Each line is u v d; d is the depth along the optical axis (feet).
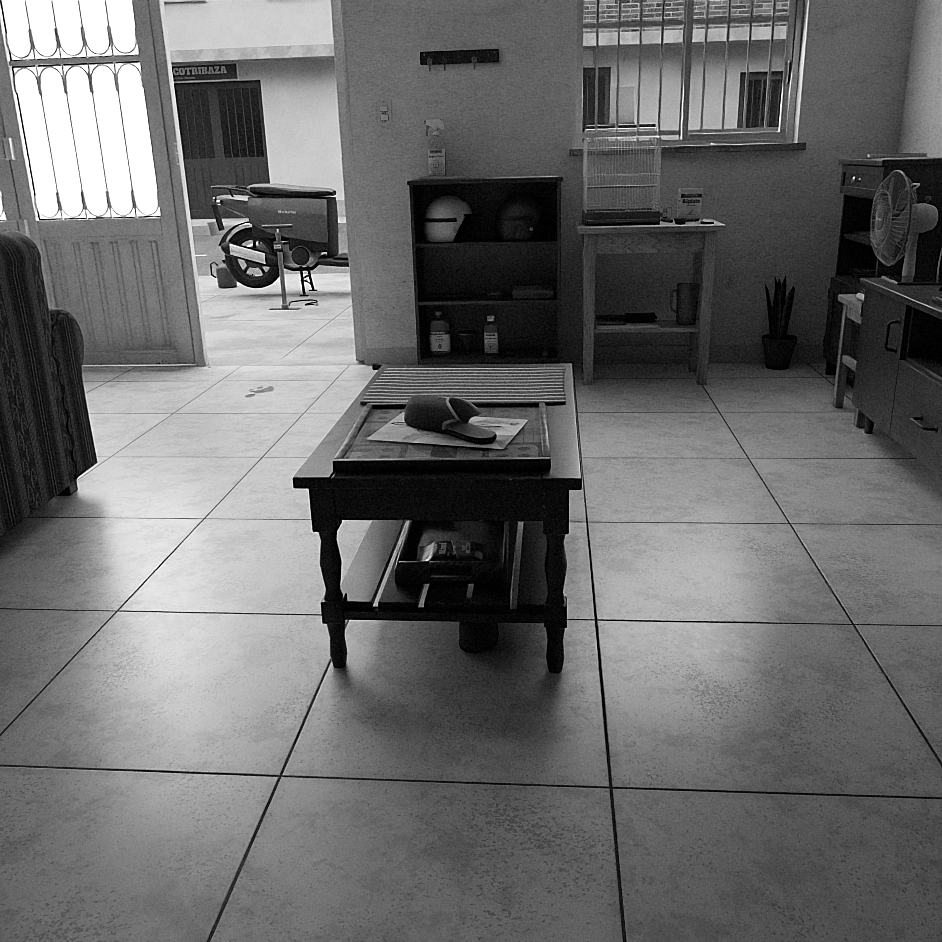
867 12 12.622
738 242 13.808
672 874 4.317
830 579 7.188
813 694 5.695
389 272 14.423
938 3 11.787
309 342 16.949
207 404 12.859
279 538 8.264
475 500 5.625
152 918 4.147
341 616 5.967
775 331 13.841
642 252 12.611
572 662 6.131
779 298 13.549
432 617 5.947
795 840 4.504
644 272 14.080
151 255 14.709
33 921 4.147
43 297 8.595
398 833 4.630
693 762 5.100
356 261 14.597
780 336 13.760
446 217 13.330
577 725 5.459
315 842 4.584
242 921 4.118
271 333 17.926
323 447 6.129
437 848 4.522
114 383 14.241
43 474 8.599
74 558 7.965
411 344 14.786
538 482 5.444
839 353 11.627
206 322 19.352
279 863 4.453
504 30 13.101
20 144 14.245
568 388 7.461
